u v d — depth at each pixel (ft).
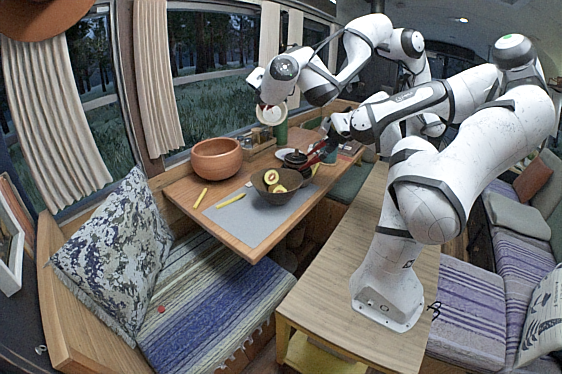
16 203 0.945
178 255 2.585
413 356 1.027
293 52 1.656
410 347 1.095
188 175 2.881
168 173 2.640
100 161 1.765
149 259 1.993
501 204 3.124
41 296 0.672
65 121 1.322
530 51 0.488
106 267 1.369
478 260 3.260
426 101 1.204
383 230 1.240
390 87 4.466
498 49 0.678
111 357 0.903
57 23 0.865
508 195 3.653
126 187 1.910
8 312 0.326
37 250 0.949
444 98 1.136
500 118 0.652
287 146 3.696
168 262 2.471
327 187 2.612
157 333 1.642
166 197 2.714
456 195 0.695
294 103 4.293
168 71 2.040
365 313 1.395
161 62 1.970
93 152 1.687
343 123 1.895
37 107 1.047
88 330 0.886
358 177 4.512
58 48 1.031
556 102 2.460
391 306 1.271
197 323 1.809
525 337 0.905
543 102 0.466
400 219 1.212
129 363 1.098
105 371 0.676
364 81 4.954
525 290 1.539
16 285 0.436
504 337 1.165
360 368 2.113
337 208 4.157
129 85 1.851
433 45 9.713
